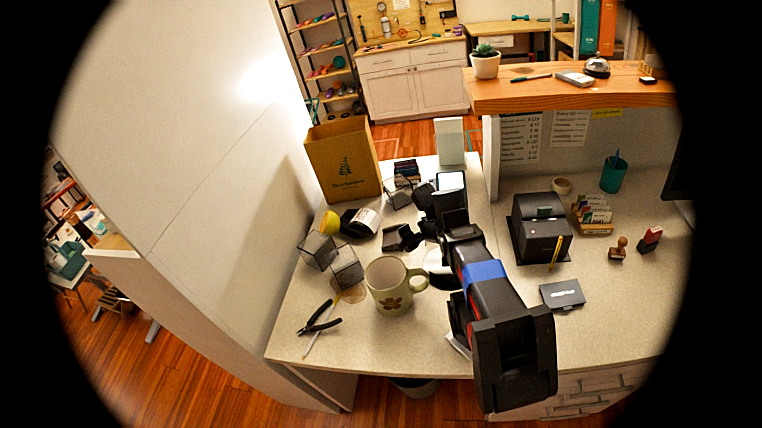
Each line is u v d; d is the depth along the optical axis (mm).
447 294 704
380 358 624
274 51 885
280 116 919
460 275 421
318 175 995
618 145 785
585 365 481
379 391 1211
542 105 675
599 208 694
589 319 546
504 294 315
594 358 483
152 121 463
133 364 1547
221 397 1313
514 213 767
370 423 1110
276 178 882
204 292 568
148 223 452
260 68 810
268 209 831
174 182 515
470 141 2505
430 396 1142
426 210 611
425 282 691
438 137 993
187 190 547
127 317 1888
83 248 1250
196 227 566
